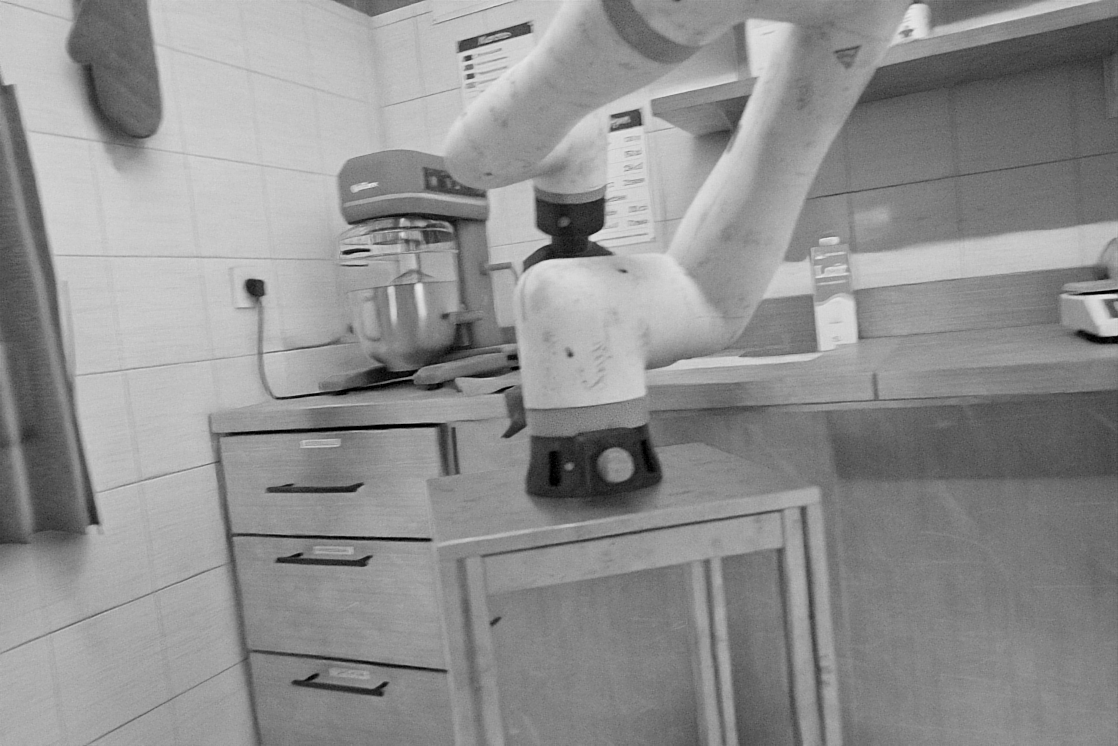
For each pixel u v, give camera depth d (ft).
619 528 2.613
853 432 3.837
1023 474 3.559
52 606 4.464
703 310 3.190
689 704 4.265
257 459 5.237
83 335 4.717
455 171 3.453
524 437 4.503
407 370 6.260
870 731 3.955
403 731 4.977
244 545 5.370
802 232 5.924
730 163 2.991
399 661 4.930
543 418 3.002
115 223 4.939
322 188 6.560
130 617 4.865
